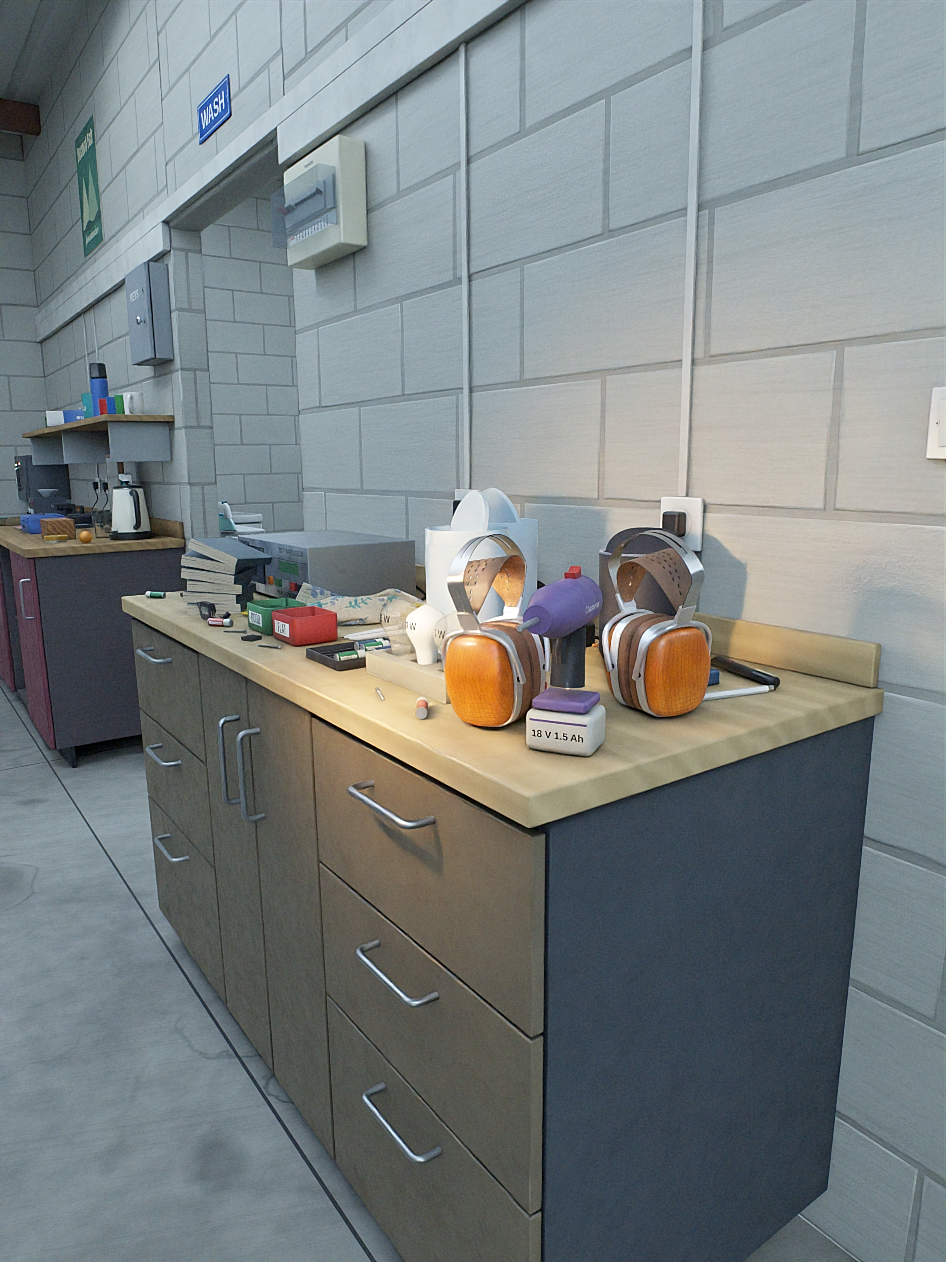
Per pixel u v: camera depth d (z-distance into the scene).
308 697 1.170
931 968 1.128
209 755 1.633
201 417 3.422
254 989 1.593
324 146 2.028
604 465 1.510
